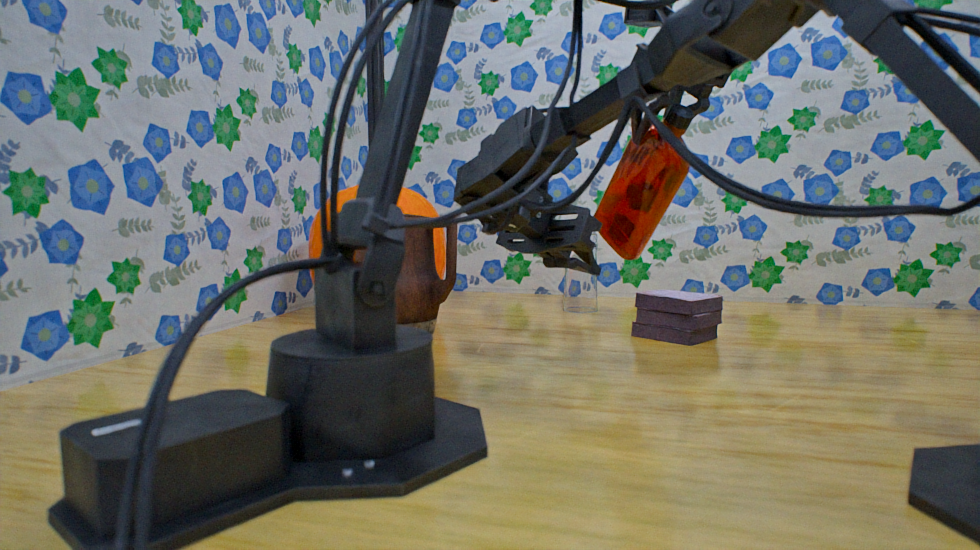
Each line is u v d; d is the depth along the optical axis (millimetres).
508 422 530
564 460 449
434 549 332
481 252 1363
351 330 434
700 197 1226
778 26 473
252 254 999
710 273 1236
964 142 373
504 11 1292
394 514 370
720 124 1202
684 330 832
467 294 1331
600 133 1266
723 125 1201
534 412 556
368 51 410
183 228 853
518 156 601
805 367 713
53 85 666
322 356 421
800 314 1073
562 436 497
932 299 1135
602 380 659
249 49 977
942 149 1106
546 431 508
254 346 825
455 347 818
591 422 529
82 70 699
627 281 1283
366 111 1365
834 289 1178
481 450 448
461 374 684
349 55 401
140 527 288
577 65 580
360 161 1345
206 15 884
